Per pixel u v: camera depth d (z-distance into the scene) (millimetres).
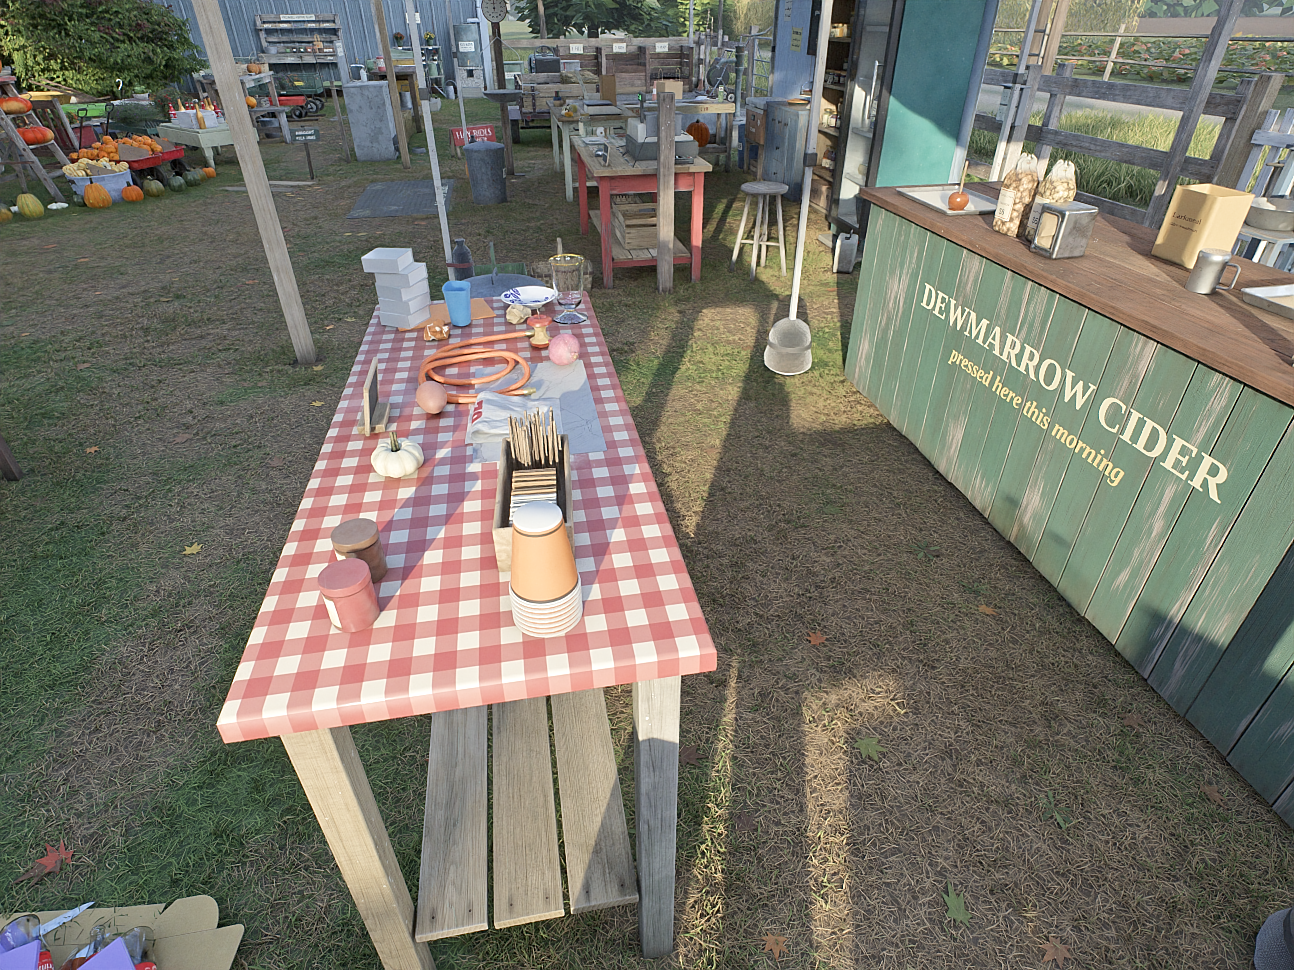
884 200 2929
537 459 1159
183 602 2264
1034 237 2226
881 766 1759
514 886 1285
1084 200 6229
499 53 7579
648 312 4441
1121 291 1942
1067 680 1971
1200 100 4864
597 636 909
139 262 5447
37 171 6996
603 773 1474
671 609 949
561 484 1189
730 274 5058
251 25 15523
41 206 6668
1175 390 1760
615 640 903
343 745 958
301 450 3068
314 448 3076
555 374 1567
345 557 964
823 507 2682
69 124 7890
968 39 4641
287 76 12602
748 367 3724
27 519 2663
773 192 4613
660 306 4531
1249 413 1585
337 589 876
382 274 1738
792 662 2043
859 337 3376
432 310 1909
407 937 1205
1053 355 2152
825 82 6294
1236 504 1636
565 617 906
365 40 16032
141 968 1340
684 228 6165
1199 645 1769
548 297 1947
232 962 1358
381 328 1811
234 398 3494
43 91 12623
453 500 1166
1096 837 1603
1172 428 1779
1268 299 1789
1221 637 1708
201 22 2979
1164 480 1818
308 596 976
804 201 3276
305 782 951
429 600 967
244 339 4110
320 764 938
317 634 916
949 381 2696
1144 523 1892
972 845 1592
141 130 9367
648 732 1025
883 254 3076
